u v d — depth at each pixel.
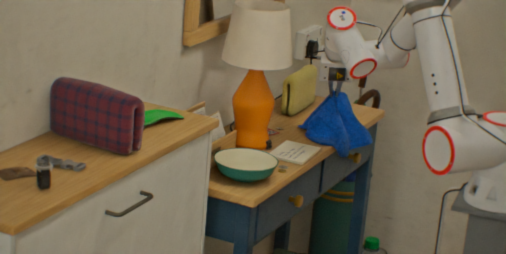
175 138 2.769
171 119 2.897
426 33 2.887
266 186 3.148
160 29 3.122
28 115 2.666
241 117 3.380
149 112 2.907
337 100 3.587
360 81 4.289
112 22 2.902
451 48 2.855
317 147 3.450
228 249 3.820
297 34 3.941
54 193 2.397
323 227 4.260
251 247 3.144
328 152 3.475
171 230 2.851
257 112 3.362
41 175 2.452
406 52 3.255
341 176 3.660
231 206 3.122
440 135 2.846
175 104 3.286
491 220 2.970
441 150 2.848
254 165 3.249
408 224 4.461
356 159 3.656
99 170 2.537
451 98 2.859
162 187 2.762
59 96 2.678
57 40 2.707
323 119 3.539
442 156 2.847
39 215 2.300
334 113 3.546
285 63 3.316
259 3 3.402
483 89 4.208
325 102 3.594
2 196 2.361
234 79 3.593
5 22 2.519
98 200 2.513
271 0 3.392
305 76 3.750
